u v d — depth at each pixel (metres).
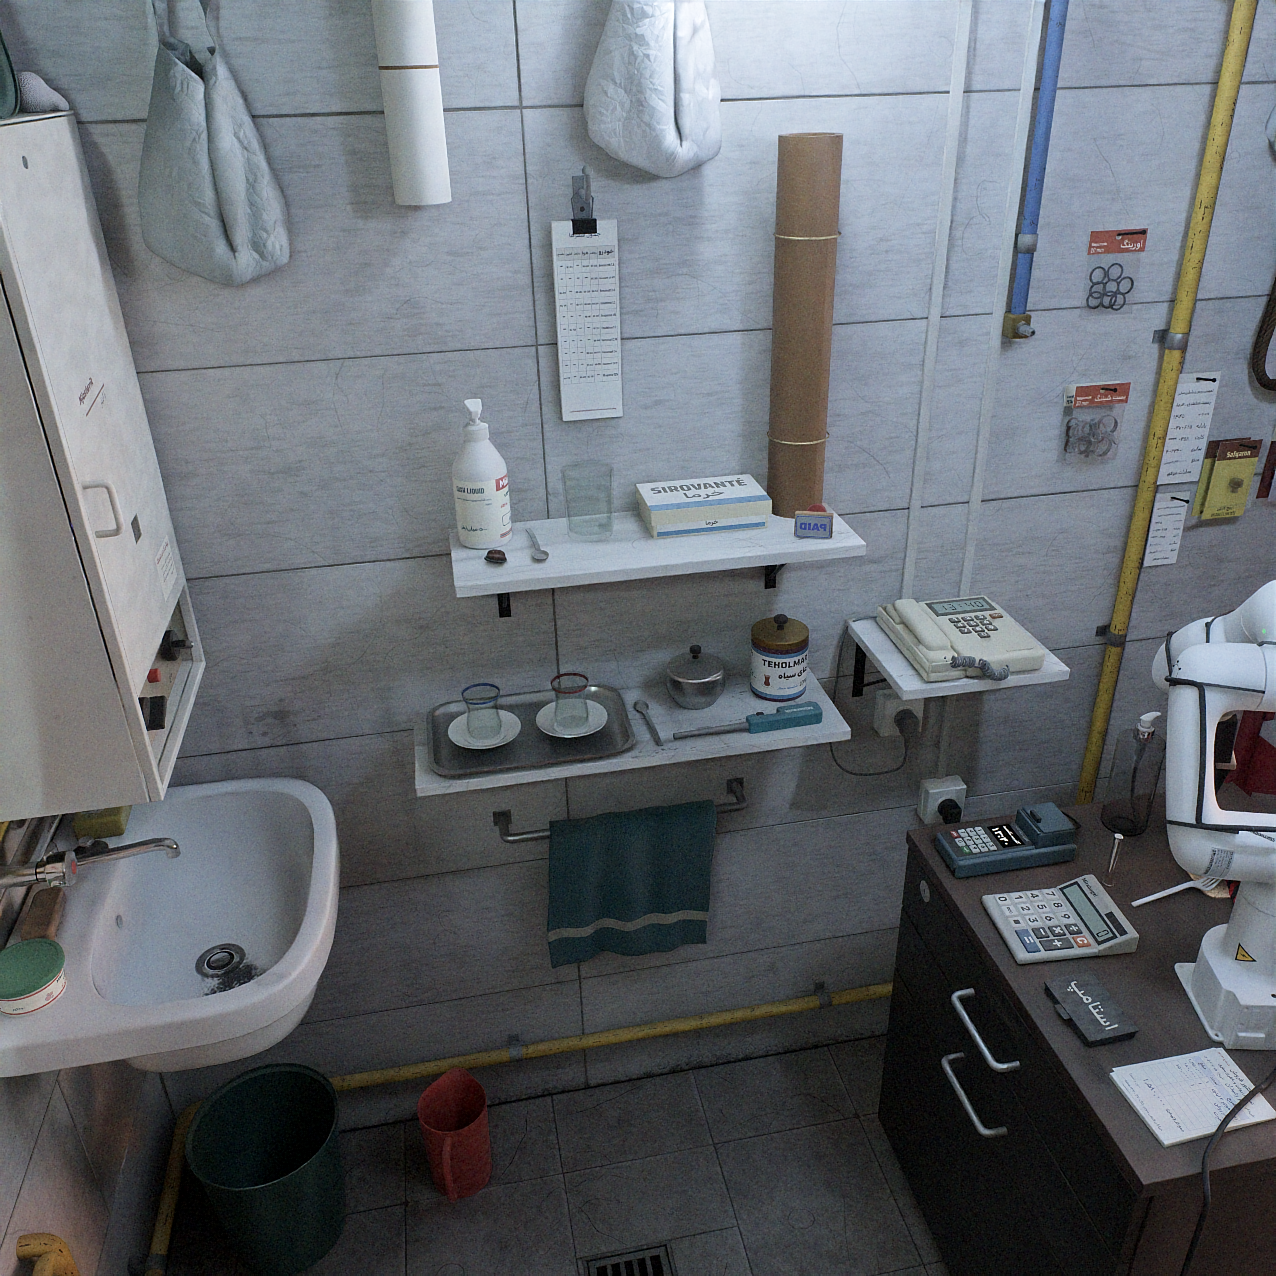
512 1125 2.093
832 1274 1.823
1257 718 2.023
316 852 1.522
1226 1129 1.231
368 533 1.559
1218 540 1.854
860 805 1.968
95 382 1.217
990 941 1.505
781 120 1.415
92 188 1.300
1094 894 1.539
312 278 1.392
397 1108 2.089
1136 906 1.559
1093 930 1.492
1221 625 1.429
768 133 1.419
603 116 1.327
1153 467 1.715
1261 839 1.256
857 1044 2.243
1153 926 1.523
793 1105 2.117
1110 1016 1.365
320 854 1.517
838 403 1.608
